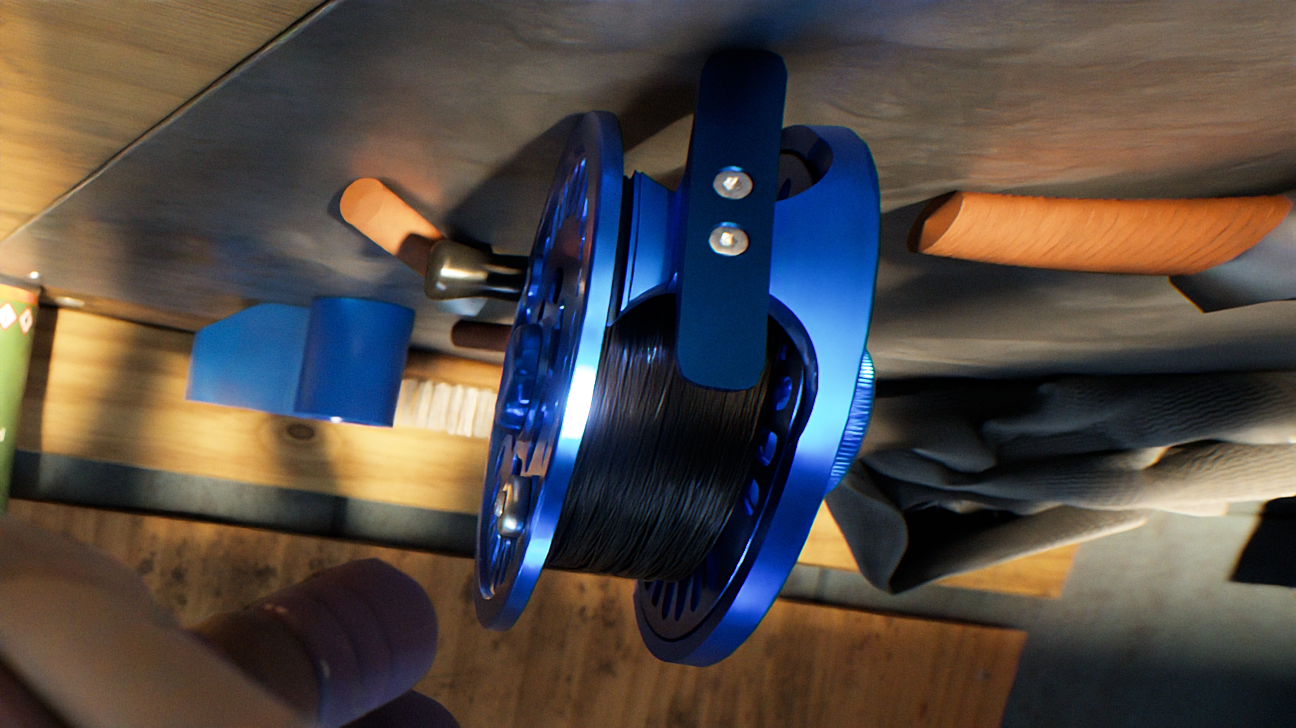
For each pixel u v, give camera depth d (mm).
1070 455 423
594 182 174
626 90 189
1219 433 391
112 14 197
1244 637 998
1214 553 977
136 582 69
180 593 724
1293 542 987
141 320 673
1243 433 391
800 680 875
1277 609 998
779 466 167
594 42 172
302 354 508
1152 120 192
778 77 164
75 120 268
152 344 686
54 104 257
